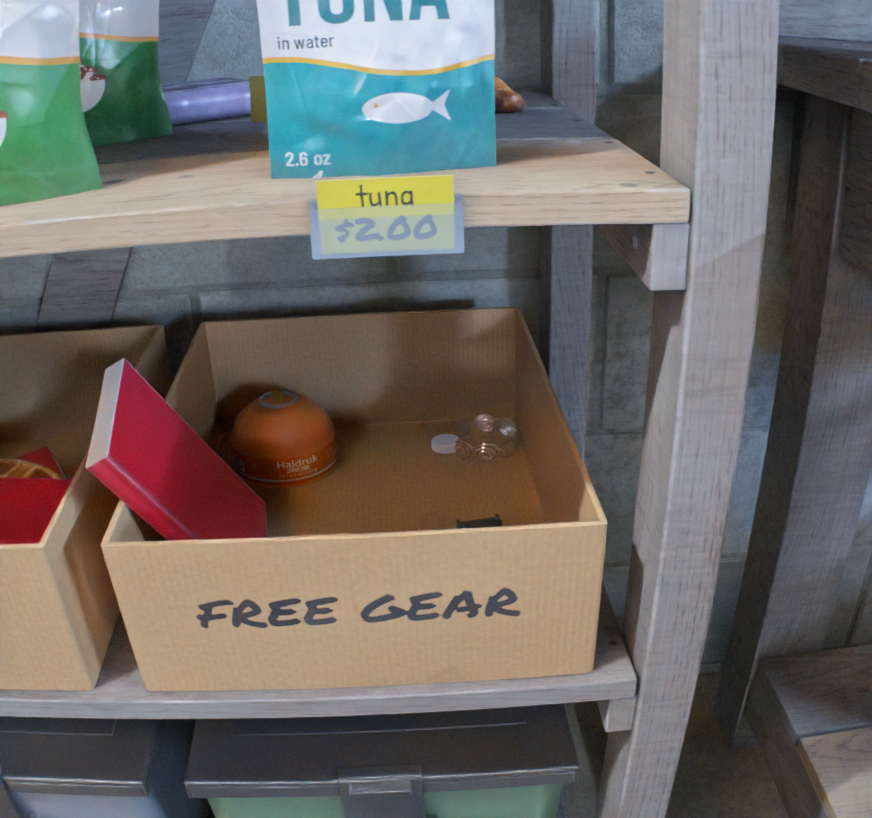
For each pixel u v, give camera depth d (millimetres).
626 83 864
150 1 597
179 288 948
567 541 545
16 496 662
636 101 871
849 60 603
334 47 443
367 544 538
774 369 1026
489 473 832
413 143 465
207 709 587
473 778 672
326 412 839
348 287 954
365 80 447
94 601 613
